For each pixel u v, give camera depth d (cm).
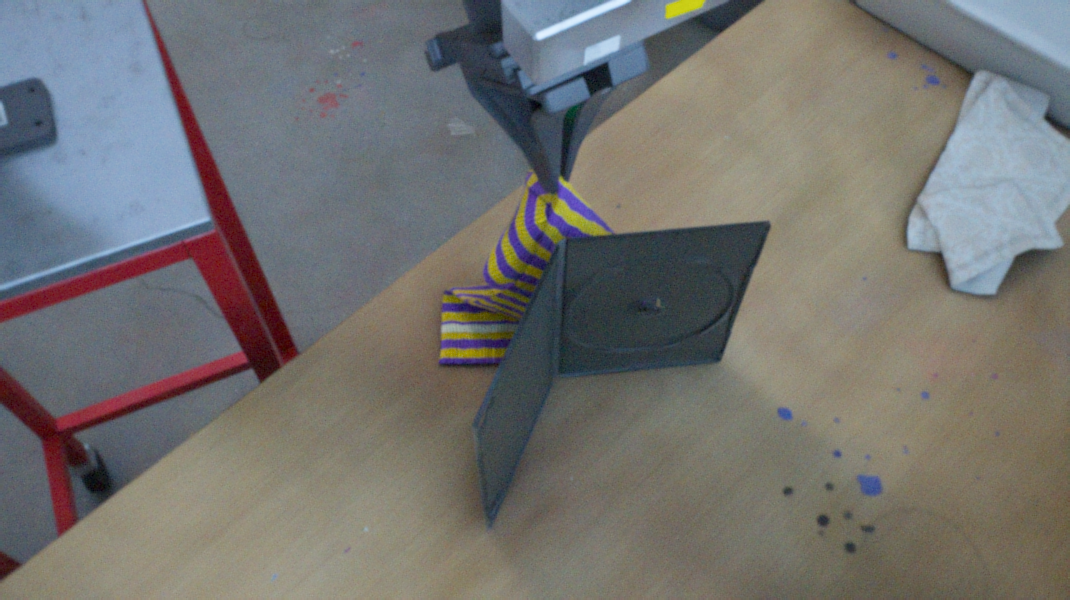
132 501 57.2
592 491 57.7
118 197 70.9
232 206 112.9
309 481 58.0
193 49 205.7
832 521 56.8
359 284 172.8
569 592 54.4
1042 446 59.4
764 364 62.5
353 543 55.9
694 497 57.6
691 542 56.0
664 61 204.1
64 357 164.3
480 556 55.5
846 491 57.8
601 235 48.7
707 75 76.9
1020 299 65.4
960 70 77.4
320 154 189.5
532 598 54.2
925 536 56.3
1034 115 73.7
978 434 59.8
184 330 167.4
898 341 63.5
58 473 131.4
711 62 77.7
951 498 57.5
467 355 62.4
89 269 68.8
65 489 130.1
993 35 73.0
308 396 61.1
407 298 65.2
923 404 61.0
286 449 59.1
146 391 138.4
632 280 52.8
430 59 44.7
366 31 208.9
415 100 197.6
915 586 54.7
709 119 74.3
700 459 58.9
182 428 157.2
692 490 57.8
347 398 61.1
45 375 162.4
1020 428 60.1
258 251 176.7
